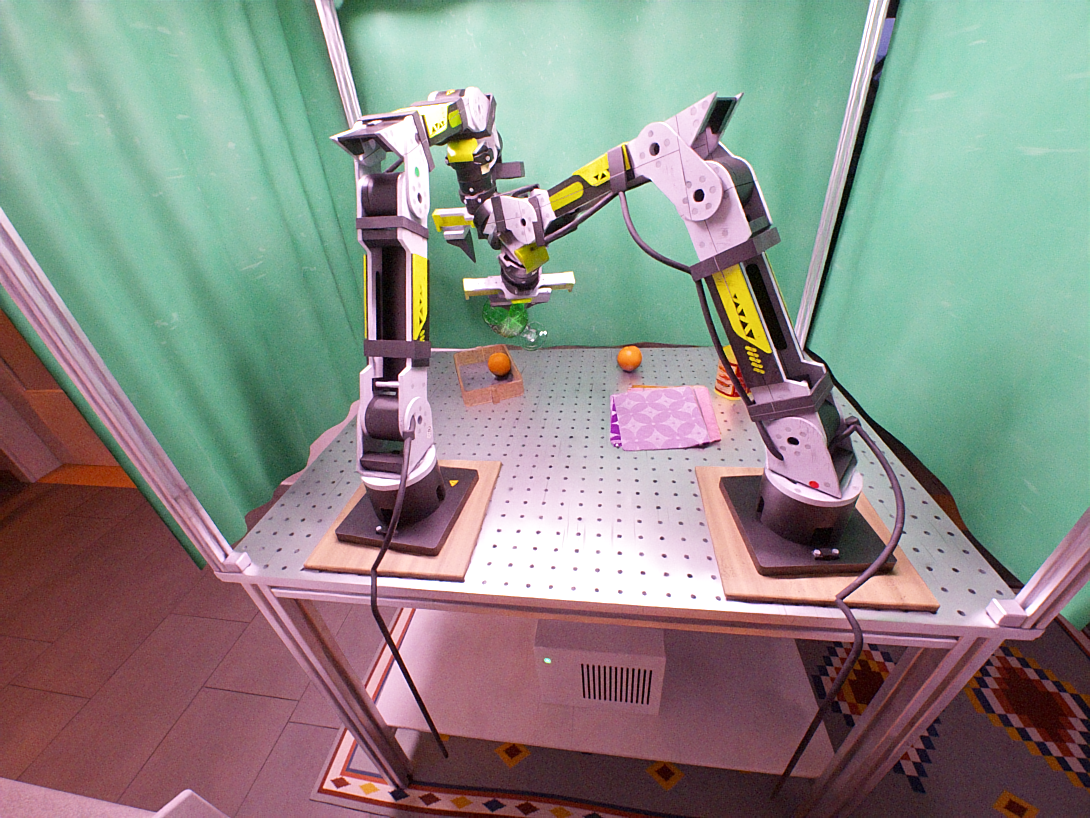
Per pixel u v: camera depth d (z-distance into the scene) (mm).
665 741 786
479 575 495
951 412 546
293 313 686
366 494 591
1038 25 421
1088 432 375
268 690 1132
